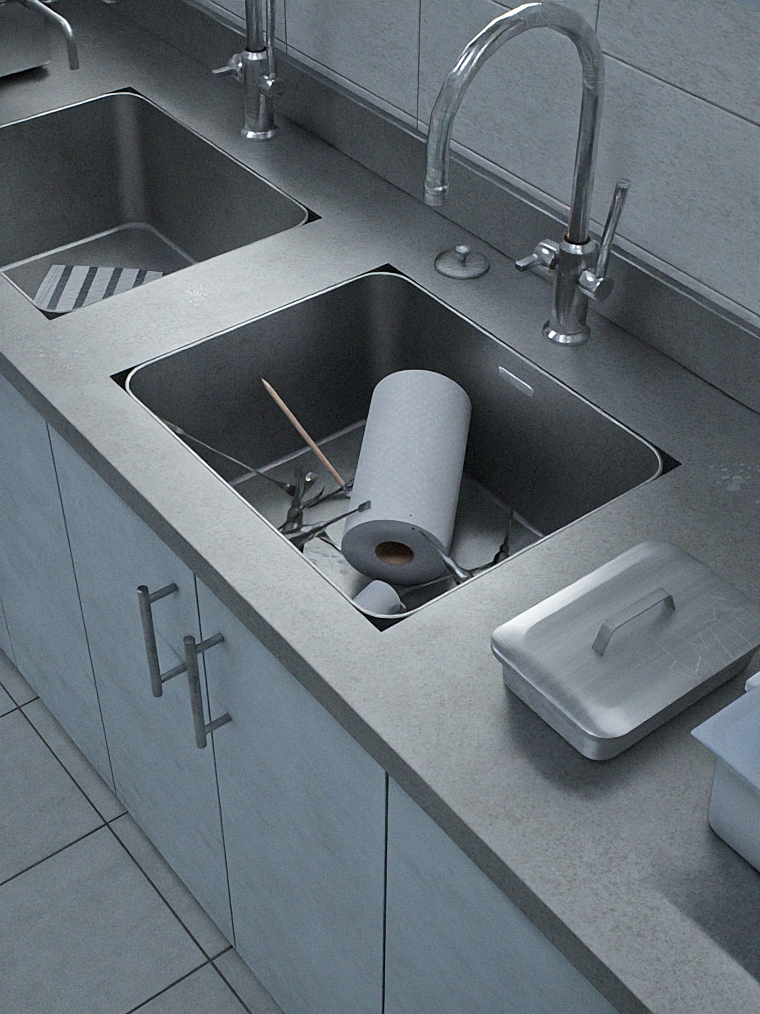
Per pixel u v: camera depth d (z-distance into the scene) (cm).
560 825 113.0
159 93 213.3
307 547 169.8
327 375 179.9
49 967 202.4
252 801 161.0
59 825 220.9
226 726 157.6
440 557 159.5
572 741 118.1
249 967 190.9
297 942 168.9
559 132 164.1
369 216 185.9
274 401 176.3
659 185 154.6
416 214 186.4
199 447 172.2
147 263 218.2
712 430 151.9
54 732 234.9
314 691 127.4
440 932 131.8
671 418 153.4
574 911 107.1
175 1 219.8
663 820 113.4
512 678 121.7
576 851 111.1
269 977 185.0
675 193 153.2
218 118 207.1
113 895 211.4
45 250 219.9
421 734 119.9
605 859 110.6
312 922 161.2
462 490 178.0
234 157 198.0
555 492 166.4
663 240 157.5
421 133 184.4
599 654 119.6
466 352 170.2
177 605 154.4
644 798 115.1
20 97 211.9
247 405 173.7
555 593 125.5
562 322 162.4
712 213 150.0
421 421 164.5
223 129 204.5
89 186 219.0
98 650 187.4
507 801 114.7
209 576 137.1
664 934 105.6
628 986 102.4
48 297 210.2
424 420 164.7
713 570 135.4
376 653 126.9
